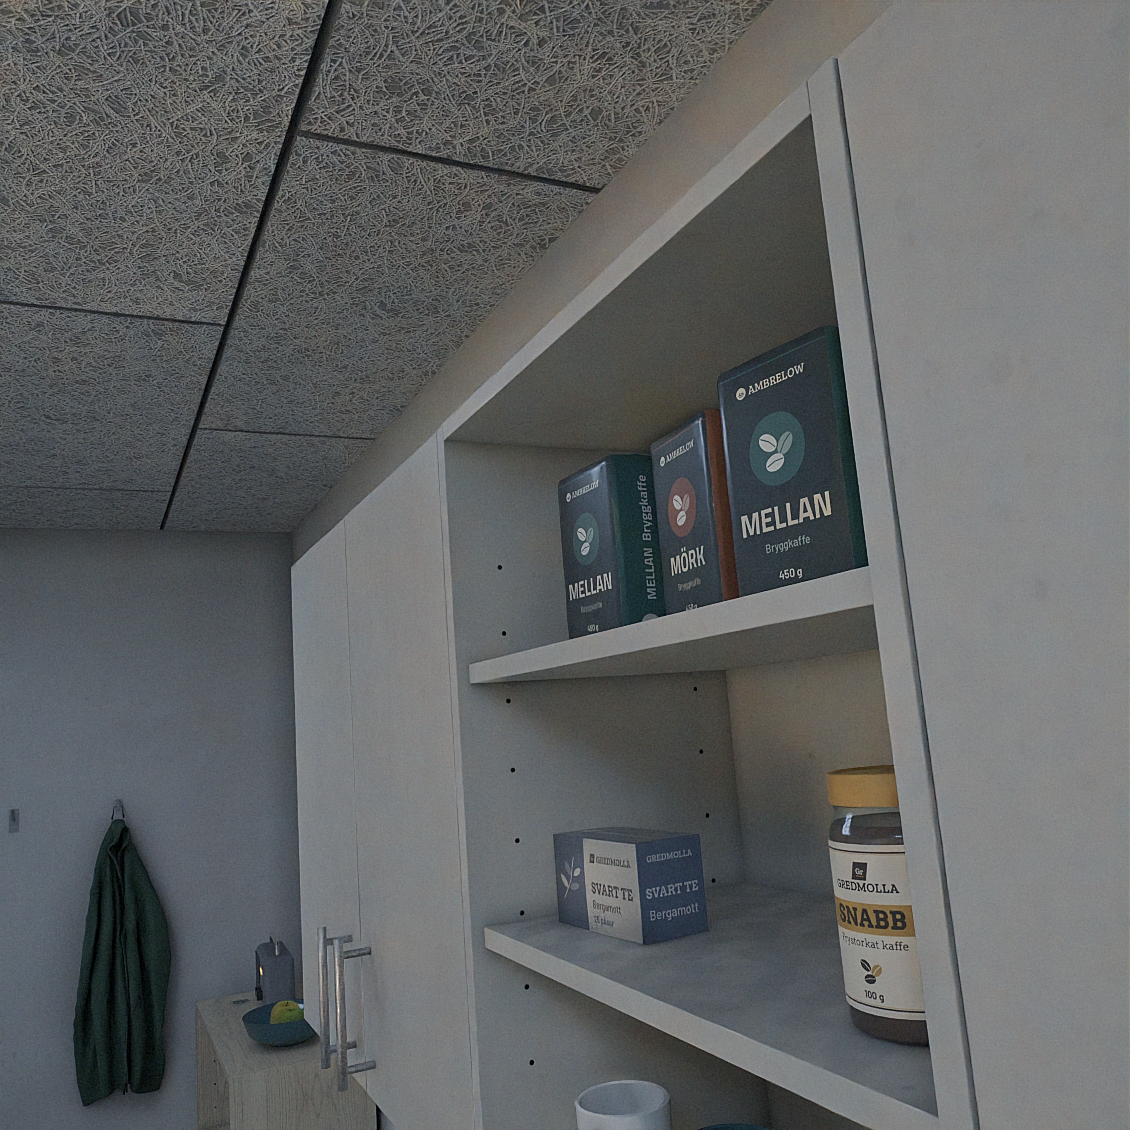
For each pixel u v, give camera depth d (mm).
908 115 410
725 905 888
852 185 443
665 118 1209
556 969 740
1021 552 359
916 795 404
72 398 1993
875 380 428
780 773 956
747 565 627
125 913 2906
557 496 988
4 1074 2785
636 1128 780
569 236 1453
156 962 2929
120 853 2957
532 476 980
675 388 845
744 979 640
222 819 3154
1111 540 328
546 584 965
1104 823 330
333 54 1052
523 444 978
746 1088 962
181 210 1332
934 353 397
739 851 1007
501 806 904
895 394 416
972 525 379
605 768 957
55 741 2988
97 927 2874
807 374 592
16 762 2934
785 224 572
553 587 968
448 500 936
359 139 1204
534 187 1342
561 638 962
